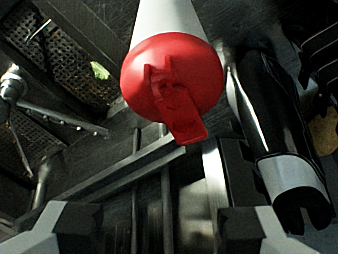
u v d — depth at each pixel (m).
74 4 0.456
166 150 0.672
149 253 0.616
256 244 0.077
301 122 0.433
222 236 0.084
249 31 0.500
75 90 0.793
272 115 0.420
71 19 0.472
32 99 0.769
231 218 0.085
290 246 0.073
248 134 0.439
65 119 0.736
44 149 0.927
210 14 0.479
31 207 0.967
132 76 0.312
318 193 0.344
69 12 0.464
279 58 0.535
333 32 0.413
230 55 0.529
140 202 0.715
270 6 0.472
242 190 0.568
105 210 0.772
